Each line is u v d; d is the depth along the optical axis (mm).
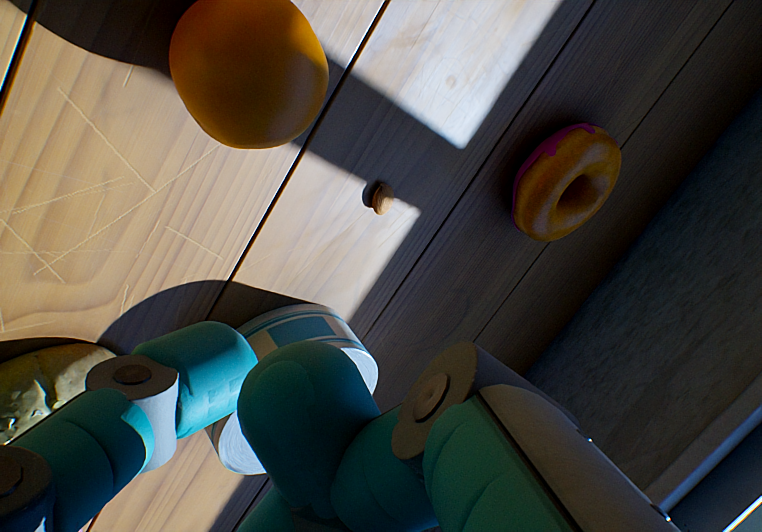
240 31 271
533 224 531
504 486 74
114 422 138
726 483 725
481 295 634
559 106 513
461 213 532
